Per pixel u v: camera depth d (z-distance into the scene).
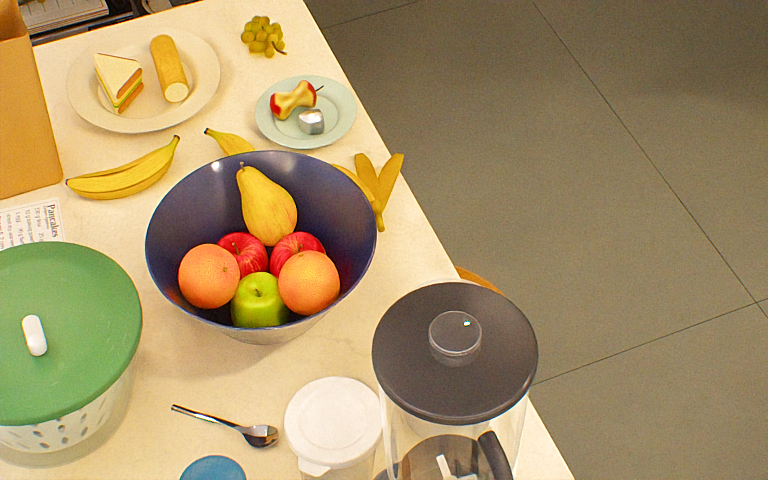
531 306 3.019
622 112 3.413
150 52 2.150
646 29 3.616
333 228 1.819
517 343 1.280
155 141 2.031
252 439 1.683
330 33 3.638
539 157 3.318
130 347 1.603
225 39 2.178
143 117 2.054
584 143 3.345
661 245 3.125
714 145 3.330
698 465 2.744
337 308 1.816
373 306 1.817
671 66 3.519
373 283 1.843
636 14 3.657
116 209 1.943
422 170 3.299
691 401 2.845
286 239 1.791
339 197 1.810
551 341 2.955
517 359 1.268
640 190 3.238
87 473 1.660
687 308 3.004
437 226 3.180
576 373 2.898
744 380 2.876
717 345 2.937
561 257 3.109
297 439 1.542
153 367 1.761
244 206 1.801
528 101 3.448
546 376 2.895
